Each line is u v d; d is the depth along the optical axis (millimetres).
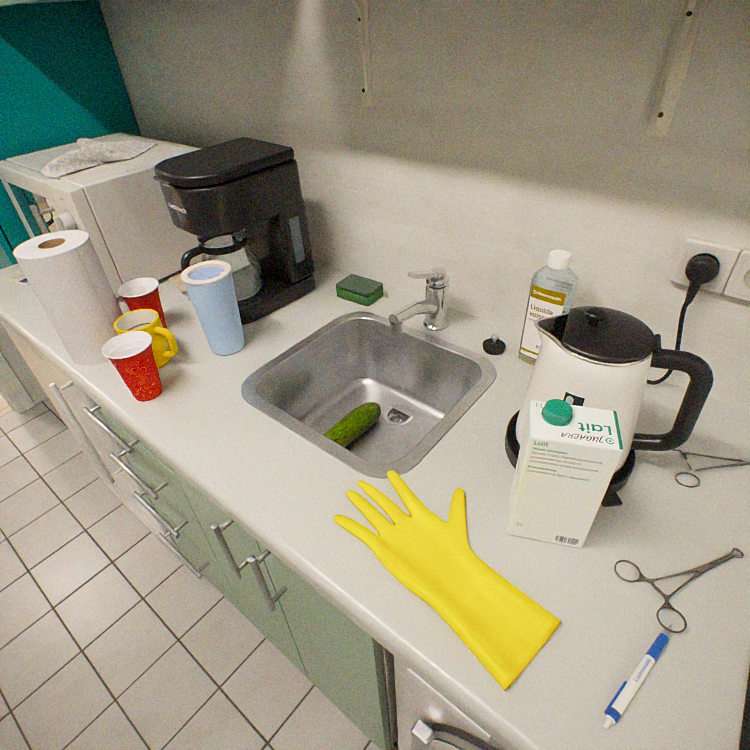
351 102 932
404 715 860
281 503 660
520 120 749
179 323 1046
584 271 810
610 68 639
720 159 614
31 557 1613
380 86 874
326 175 1076
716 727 436
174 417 808
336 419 1013
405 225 1006
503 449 718
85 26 1271
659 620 506
